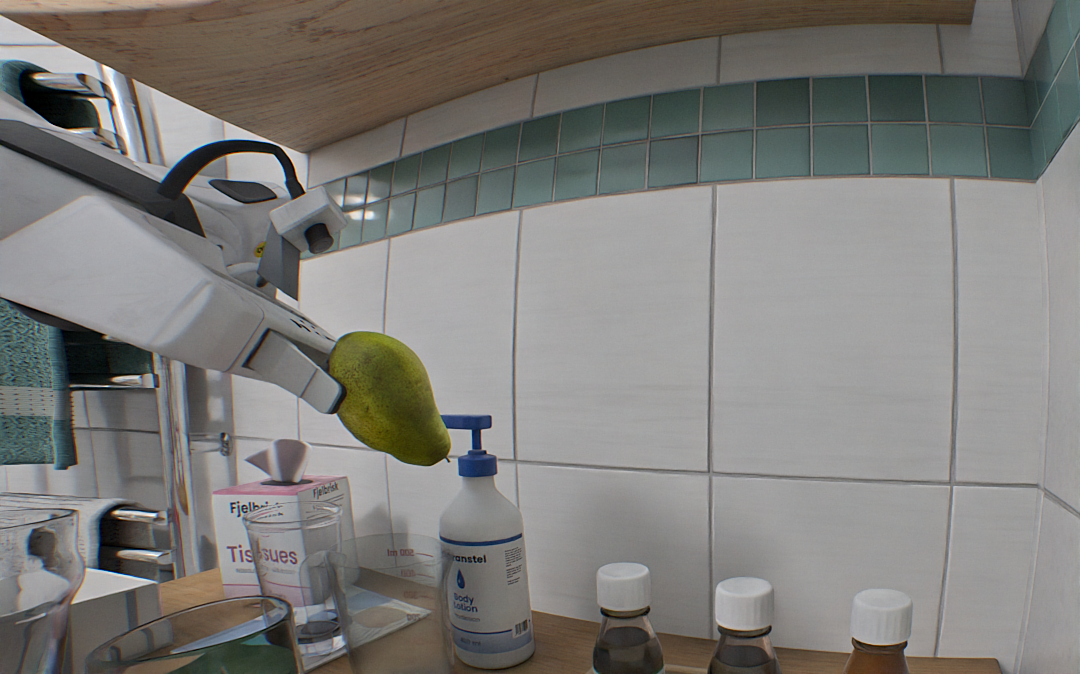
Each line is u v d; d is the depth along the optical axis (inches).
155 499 29.34
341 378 10.00
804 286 18.59
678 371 19.75
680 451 19.94
